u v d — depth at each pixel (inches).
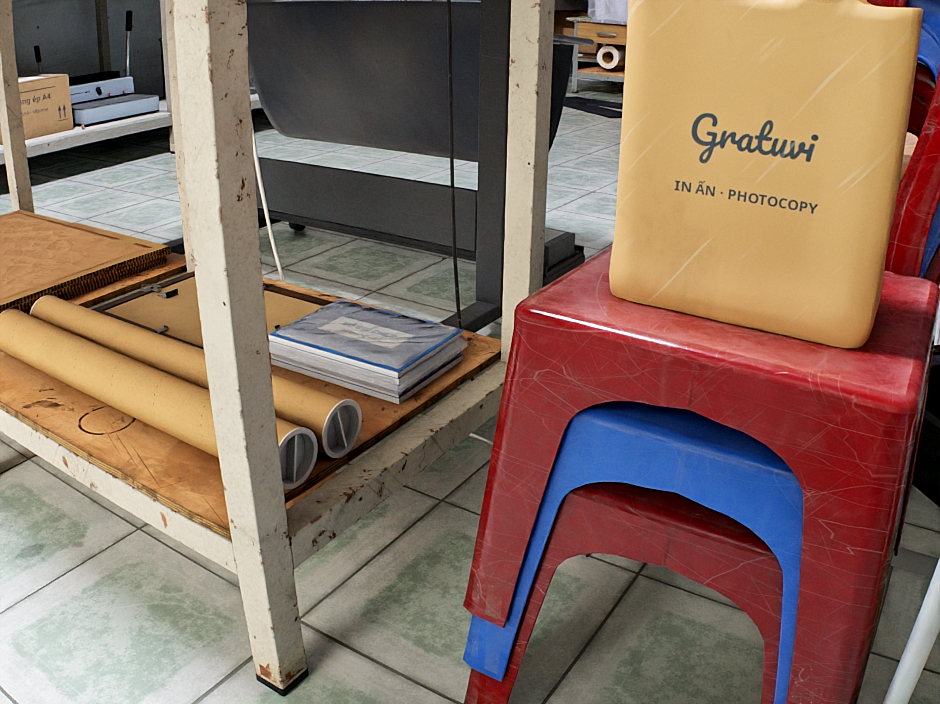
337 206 69.88
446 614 37.65
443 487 47.29
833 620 22.31
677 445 24.01
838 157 21.50
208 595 38.09
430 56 65.77
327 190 69.87
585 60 242.51
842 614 22.12
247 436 27.50
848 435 20.91
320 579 39.62
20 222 64.01
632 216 25.17
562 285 27.18
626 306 25.78
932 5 28.04
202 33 22.16
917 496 46.30
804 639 22.94
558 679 33.98
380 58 68.53
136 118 127.29
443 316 70.62
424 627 36.81
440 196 63.85
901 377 21.29
